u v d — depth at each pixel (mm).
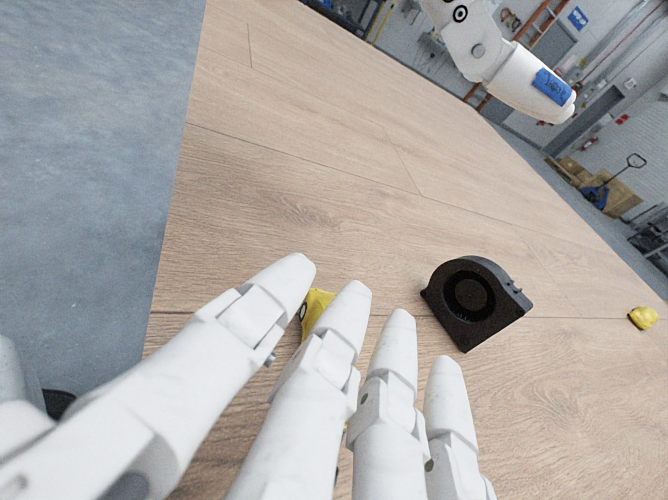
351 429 65
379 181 285
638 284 547
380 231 230
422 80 834
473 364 185
